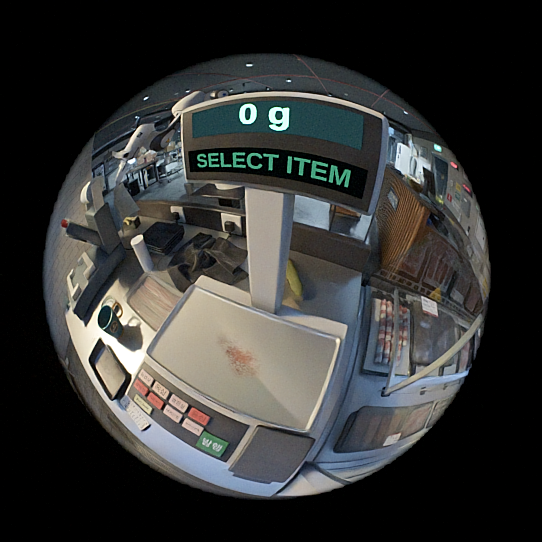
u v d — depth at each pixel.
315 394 0.271
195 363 0.305
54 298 0.647
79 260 0.493
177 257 0.656
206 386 0.277
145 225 0.834
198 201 2.811
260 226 0.254
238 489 0.124
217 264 0.610
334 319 0.504
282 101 0.113
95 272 0.483
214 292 0.405
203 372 0.295
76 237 0.347
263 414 0.247
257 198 0.224
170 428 0.209
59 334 0.647
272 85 2.485
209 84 1.776
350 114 0.099
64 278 0.906
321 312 0.520
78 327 0.384
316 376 0.295
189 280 0.571
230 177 0.208
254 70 1.203
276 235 0.255
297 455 0.170
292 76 1.527
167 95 1.528
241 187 1.027
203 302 0.398
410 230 1.133
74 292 0.368
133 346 0.411
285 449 0.182
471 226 0.806
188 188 2.946
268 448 0.184
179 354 0.313
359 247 0.567
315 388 0.279
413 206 1.068
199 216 0.752
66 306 0.405
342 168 0.151
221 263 0.599
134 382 0.262
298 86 2.358
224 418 0.250
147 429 0.236
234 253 0.667
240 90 3.001
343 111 0.099
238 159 0.185
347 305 0.535
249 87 2.687
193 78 1.028
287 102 0.113
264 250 0.283
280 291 0.348
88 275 0.454
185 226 0.800
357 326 0.552
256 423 0.248
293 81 1.924
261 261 0.301
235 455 0.190
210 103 0.129
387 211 1.849
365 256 0.578
